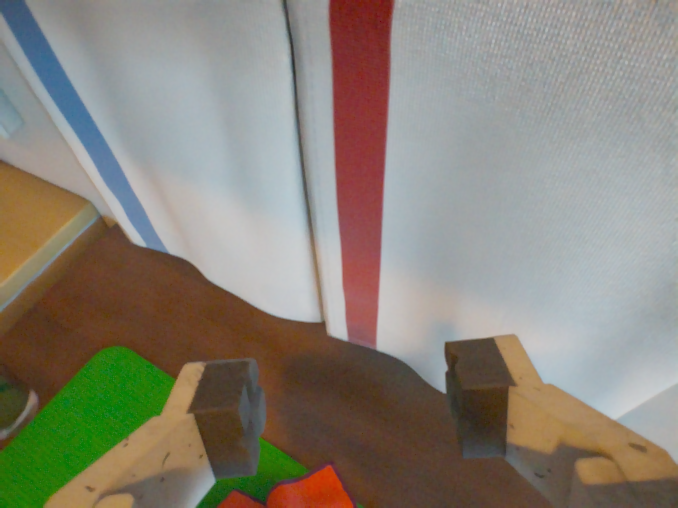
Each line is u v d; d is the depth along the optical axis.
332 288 0.348
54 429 0.468
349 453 0.455
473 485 0.438
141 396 0.486
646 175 0.169
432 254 0.265
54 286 0.570
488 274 0.245
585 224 0.193
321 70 0.204
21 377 0.504
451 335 0.310
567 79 0.157
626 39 0.144
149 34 0.234
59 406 0.481
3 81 0.493
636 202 0.177
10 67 0.464
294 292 0.385
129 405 0.481
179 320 0.541
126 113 0.299
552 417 0.078
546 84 0.161
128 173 0.379
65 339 0.529
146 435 0.084
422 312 0.319
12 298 0.570
